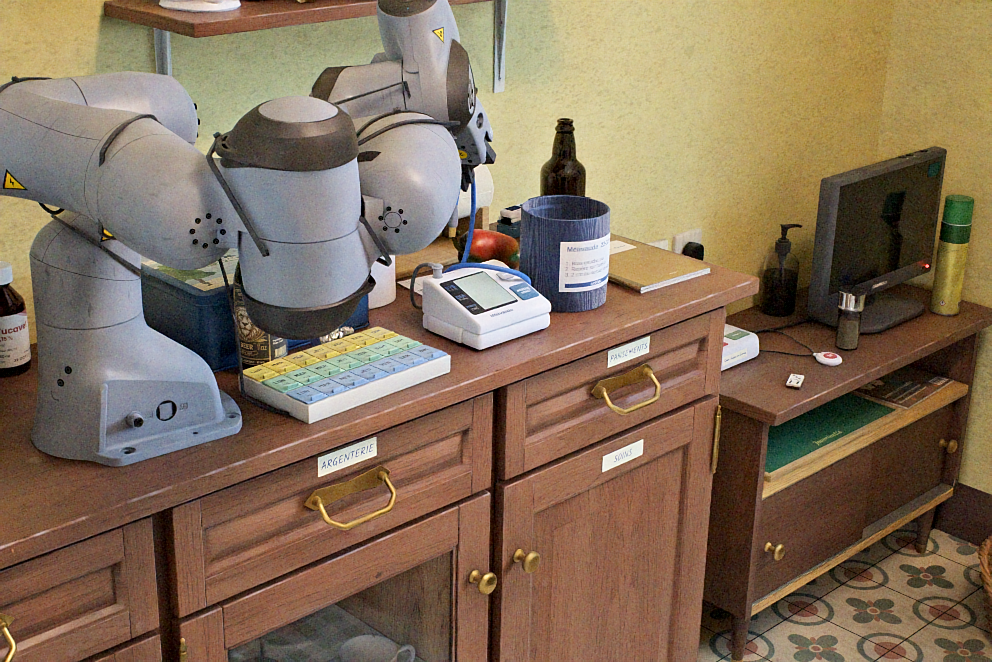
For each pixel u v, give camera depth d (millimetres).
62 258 1487
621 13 2469
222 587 1609
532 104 2380
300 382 1691
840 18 2926
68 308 1504
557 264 1968
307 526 1684
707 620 2911
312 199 1250
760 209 2913
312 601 1711
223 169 1269
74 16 1782
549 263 1971
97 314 1511
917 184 2896
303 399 1645
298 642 2116
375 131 1395
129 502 1466
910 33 3039
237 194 1265
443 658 2050
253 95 1996
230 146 1259
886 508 2980
